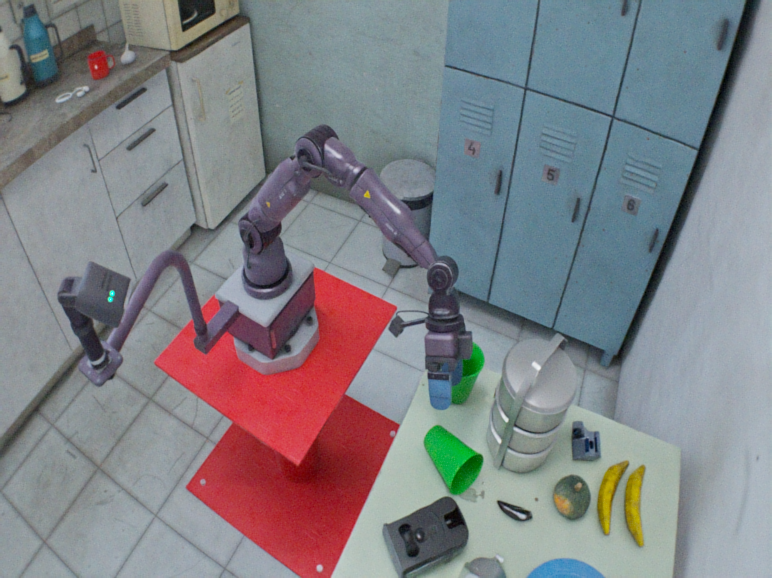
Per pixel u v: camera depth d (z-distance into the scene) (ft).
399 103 7.452
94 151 5.787
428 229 7.730
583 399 6.415
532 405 2.650
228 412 3.906
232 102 7.744
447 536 2.654
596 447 3.085
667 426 3.943
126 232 6.704
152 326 7.059
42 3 5.815
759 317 2.664
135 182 6.613
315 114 8.286
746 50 3.885
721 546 2.295
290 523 5.261
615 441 3.214
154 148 6.774
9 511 5.039
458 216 6.479
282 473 5.576
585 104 4.907
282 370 4.172
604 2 4.259
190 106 6.892
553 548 2.754
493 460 3.141
